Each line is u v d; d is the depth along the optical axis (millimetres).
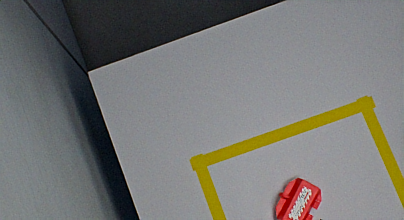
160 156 1258
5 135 723
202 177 1251
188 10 2047
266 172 1253
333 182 1250
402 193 1247
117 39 2032
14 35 1010
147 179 1251
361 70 1286
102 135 1710
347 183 1250
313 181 1250
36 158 833
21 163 746
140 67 1286
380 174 1253
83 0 2052
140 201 1244
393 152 1260
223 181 1250
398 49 1293
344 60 1289
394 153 1259
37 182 788
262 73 1285
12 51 945
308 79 1283
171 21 2041
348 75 1284
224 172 1253
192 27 2038
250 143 1262
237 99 1276
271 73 1285
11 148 727
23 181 724
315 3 1308
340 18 1303
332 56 1290
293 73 1285
